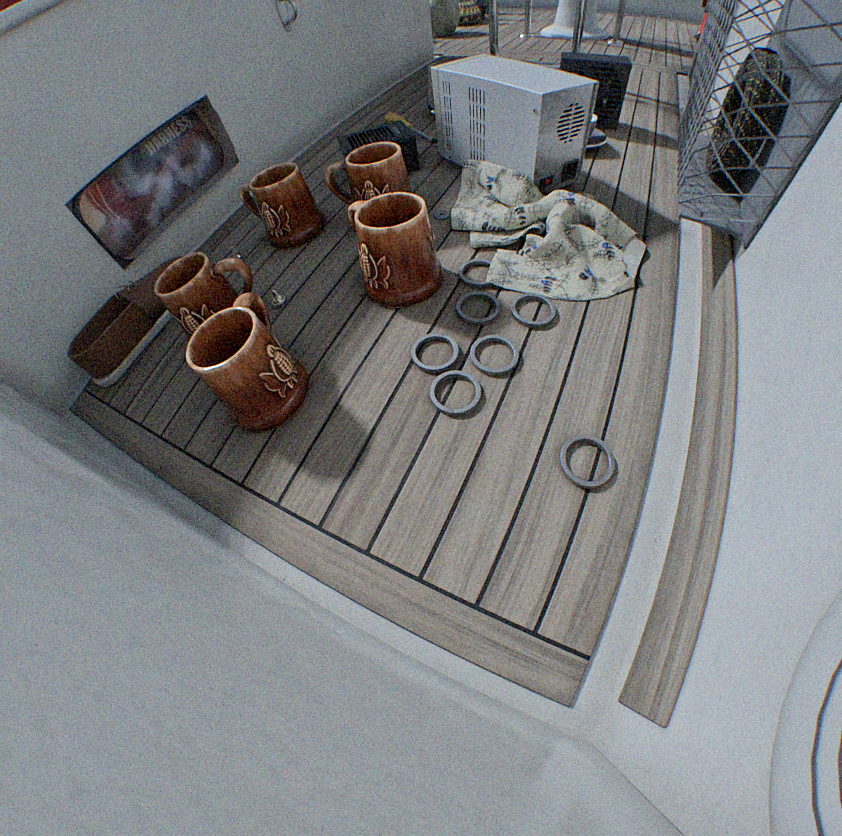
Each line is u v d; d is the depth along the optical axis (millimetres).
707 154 274
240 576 245
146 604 115
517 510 296
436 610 278
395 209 360
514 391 336
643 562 262
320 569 309
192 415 407
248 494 350
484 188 466
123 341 446
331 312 423
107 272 469
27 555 89
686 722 141
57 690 53
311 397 379
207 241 571
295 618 217
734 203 253
